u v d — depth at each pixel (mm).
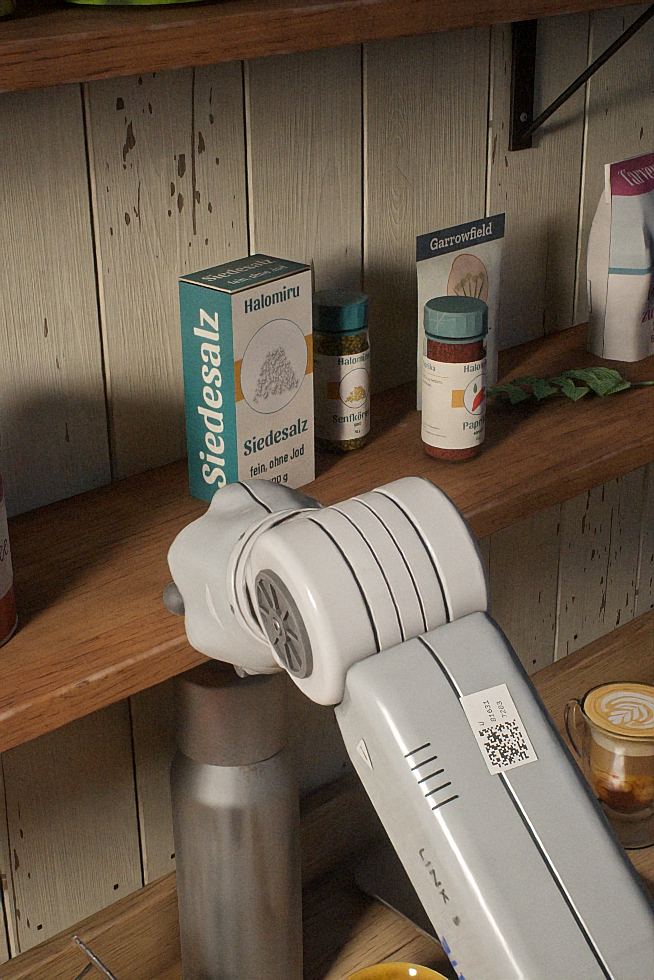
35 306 913
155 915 1112
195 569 636
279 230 1027
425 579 519
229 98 965
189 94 943
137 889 1126
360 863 1225
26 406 930
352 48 1023
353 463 1010
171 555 650
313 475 983
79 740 1042
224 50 727
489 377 1136
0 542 777
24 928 1059
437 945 1140
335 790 1229
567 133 1204
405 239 1114
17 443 933
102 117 905
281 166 1012
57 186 898
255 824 994
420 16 808
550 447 1031
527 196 1194
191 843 1009
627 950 474
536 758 497
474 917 478
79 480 975
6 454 930
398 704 498
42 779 1029
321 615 506
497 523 956
